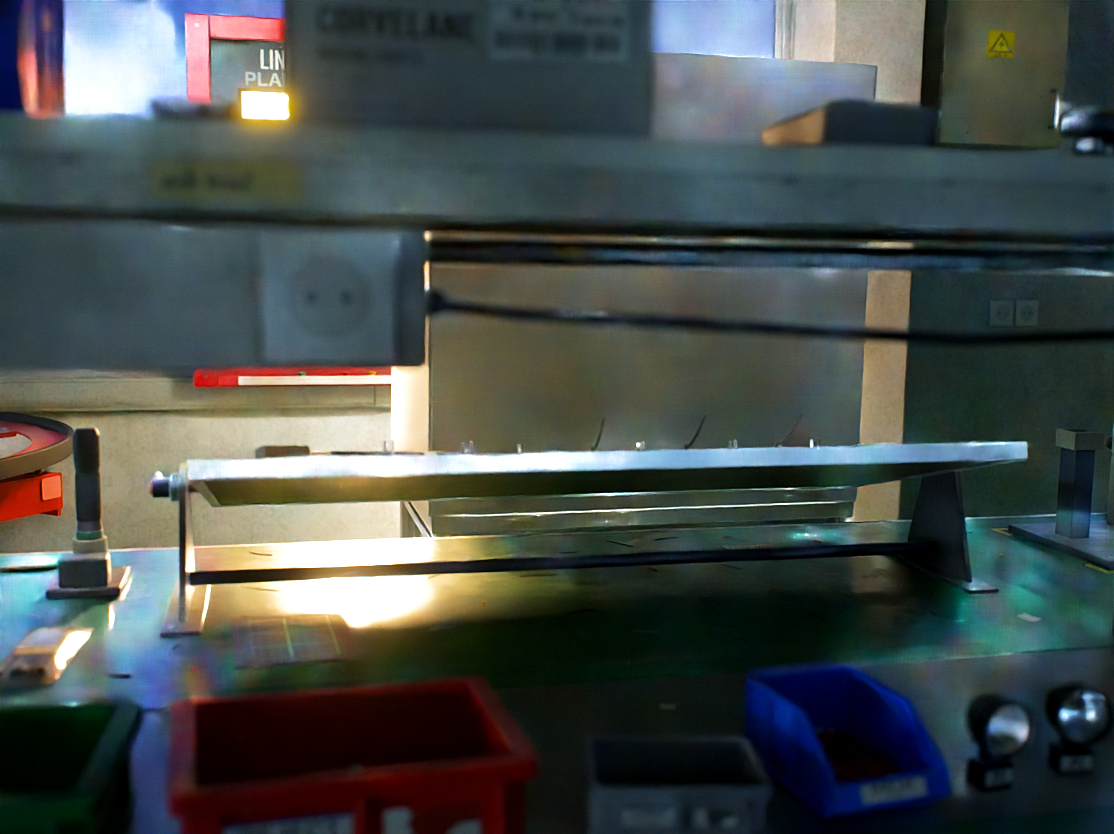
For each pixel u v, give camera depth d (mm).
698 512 2353
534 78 791
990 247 3915
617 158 781
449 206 762
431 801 837
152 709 1154
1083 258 1103
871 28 3443
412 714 996
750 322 831
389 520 3585
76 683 1220
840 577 1677
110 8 3310
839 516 2429
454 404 2203
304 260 734
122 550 1767
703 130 2251
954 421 3967
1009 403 4004
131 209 721
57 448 2423
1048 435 4053
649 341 2278
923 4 3469
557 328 2231
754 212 808
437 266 2163
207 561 1712
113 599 1517
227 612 1470
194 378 3301
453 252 972
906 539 1915
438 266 2164
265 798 796
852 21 3427
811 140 886
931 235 1276
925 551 1702
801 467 1469
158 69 3358
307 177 740
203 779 953
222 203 731
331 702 975
